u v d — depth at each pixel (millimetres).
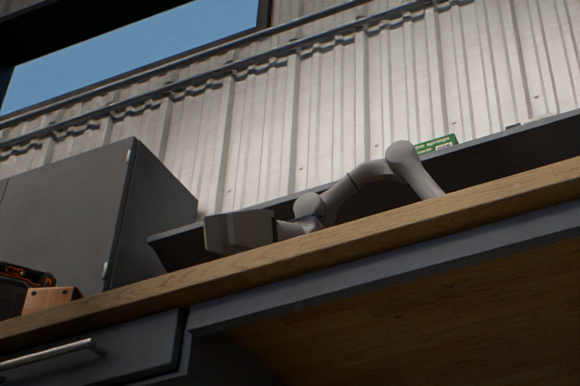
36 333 1217
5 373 1233
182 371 1150
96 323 1210
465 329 1335
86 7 3392
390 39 2571
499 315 1307
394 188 1947
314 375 1422
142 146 2199
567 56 2274
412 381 1480
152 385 1163
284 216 1996
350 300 1225
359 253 1124
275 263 1125
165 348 1154
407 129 2336
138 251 2072
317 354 1358
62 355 1213
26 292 1441
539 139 1850
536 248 1156
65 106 2863
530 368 1482
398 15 2621
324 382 1449
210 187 2449
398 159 1555
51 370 1204
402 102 2402
